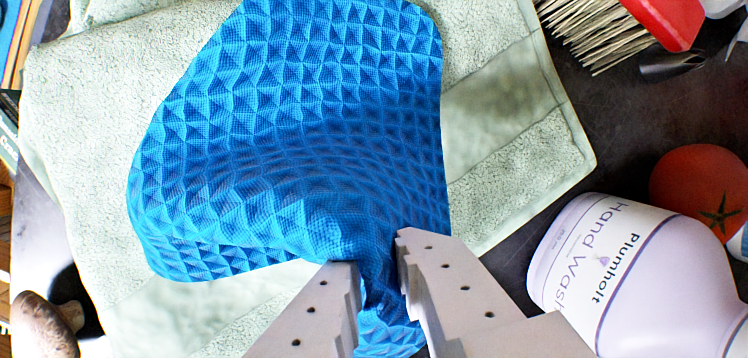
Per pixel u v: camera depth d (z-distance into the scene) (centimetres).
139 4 12.5
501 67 17.7
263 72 12.8
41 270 17.0
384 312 10.6
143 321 15.2
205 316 16.5
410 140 15.8
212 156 12.4
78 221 13.5
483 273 8.3
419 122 16.3
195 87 11.9
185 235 10.7
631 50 16.6
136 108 12.2
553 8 18.0
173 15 11.8
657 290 12.2
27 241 16.7
